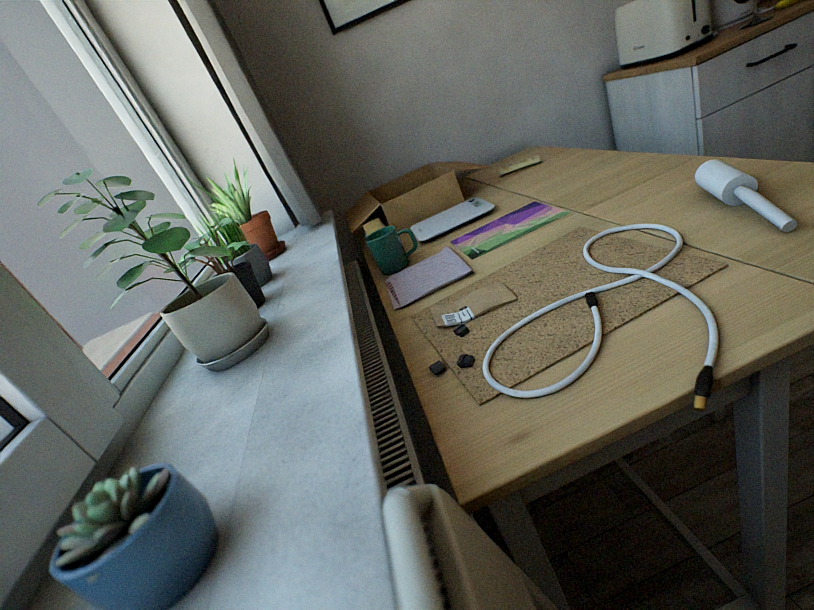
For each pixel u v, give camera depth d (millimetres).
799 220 570
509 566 358
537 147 1529
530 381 510
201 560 282
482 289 736
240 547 293
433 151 1545
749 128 1299
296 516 297
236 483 355
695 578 893
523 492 478
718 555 911
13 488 340
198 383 569
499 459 431
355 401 388
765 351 415
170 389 590
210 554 291
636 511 1053
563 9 1453
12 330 404
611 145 1681
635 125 1518
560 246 776
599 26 1498
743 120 1284
